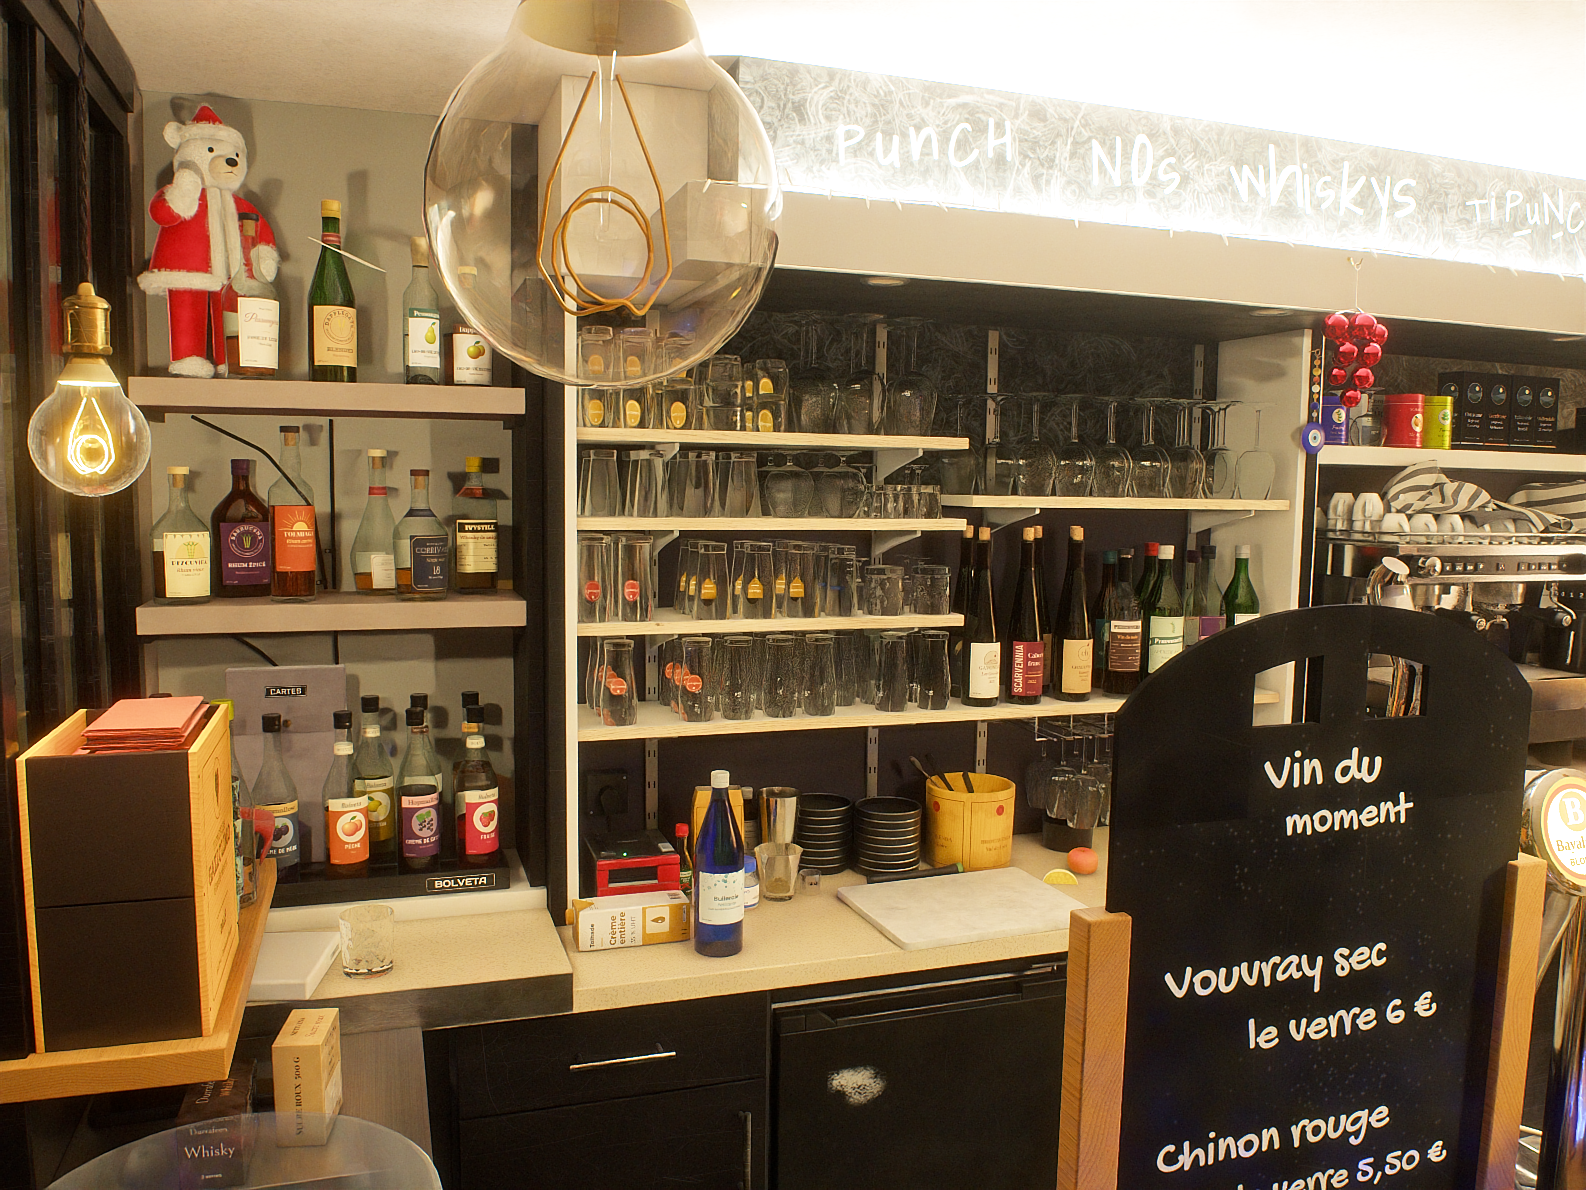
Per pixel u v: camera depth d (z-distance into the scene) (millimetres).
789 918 2191
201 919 1329
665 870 2189
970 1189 2165
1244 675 725
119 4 1658
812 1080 2040
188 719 1435
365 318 2193
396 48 1847
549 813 2105
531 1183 1902
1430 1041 808
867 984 2104
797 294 2202
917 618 2315
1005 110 2022
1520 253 2419
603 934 2022
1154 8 1650
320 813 2155
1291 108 2071
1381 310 2224
